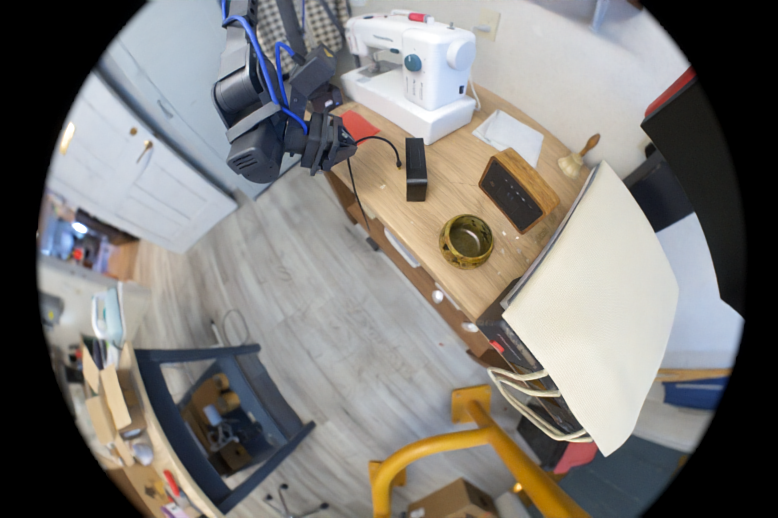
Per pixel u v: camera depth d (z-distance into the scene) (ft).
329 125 0.899
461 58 0.833
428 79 1.001
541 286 0.643
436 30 0.724
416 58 0.877
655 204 0.671
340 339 3.651
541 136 1.467
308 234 4.265
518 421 2.931
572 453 1.351
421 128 1.368
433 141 1.471
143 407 0.668
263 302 3.917
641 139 0.686
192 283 4.165
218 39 1.156
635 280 0.598
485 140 1.494
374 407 3.264
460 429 3.023
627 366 0.488
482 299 1.178
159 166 2.156
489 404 3.036
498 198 1.268
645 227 0.661
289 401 3.324
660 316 0.509
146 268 4.528
